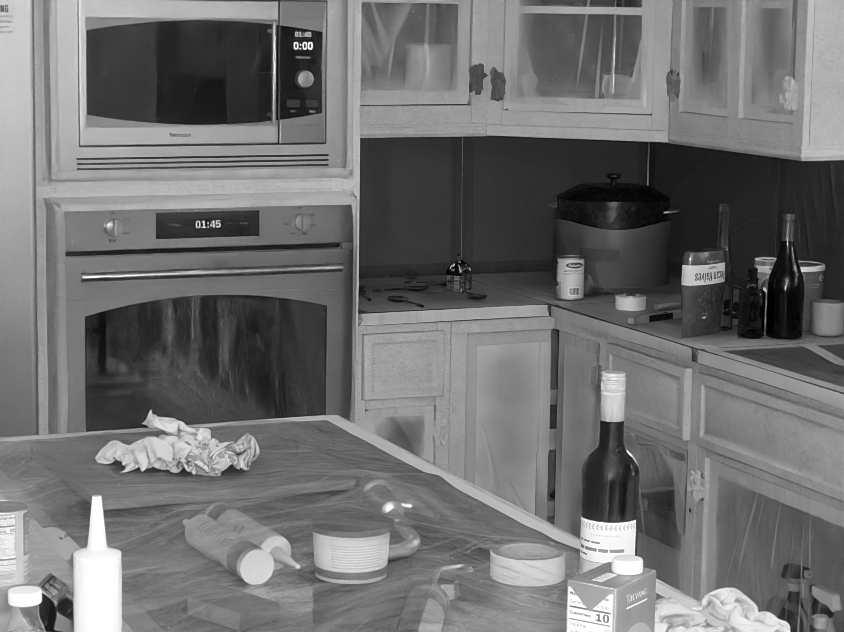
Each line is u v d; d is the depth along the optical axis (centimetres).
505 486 560.2
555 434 566.1
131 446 349.3
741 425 469.5
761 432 461.9
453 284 573.4
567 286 559.5
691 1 543.2
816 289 509.2
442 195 606.1
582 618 218.9
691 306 497.1
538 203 618.5
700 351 482.6
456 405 549.9
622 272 586.0
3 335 486.1
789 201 561.0
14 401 489.3
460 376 549.2
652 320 522.4
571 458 554.8
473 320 548.4
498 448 557.8
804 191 553.9
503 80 566.2
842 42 497.2
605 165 625.3
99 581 214.6
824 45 495.4
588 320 533.2
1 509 280.2
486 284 589.8
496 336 552.8
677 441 500.5
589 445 544.8
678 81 547.2
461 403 550.4
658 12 550.1
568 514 557.8
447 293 570.8
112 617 215.8
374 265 600.9
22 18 477.5
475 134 572.1
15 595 203.4
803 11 494.0
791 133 501.0
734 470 479.2
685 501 500.4
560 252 595.0
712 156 596.3
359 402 539.1
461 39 568.0
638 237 585.5
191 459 340.2
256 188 515.4
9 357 487.3
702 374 484.5
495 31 567.7
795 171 557.3
